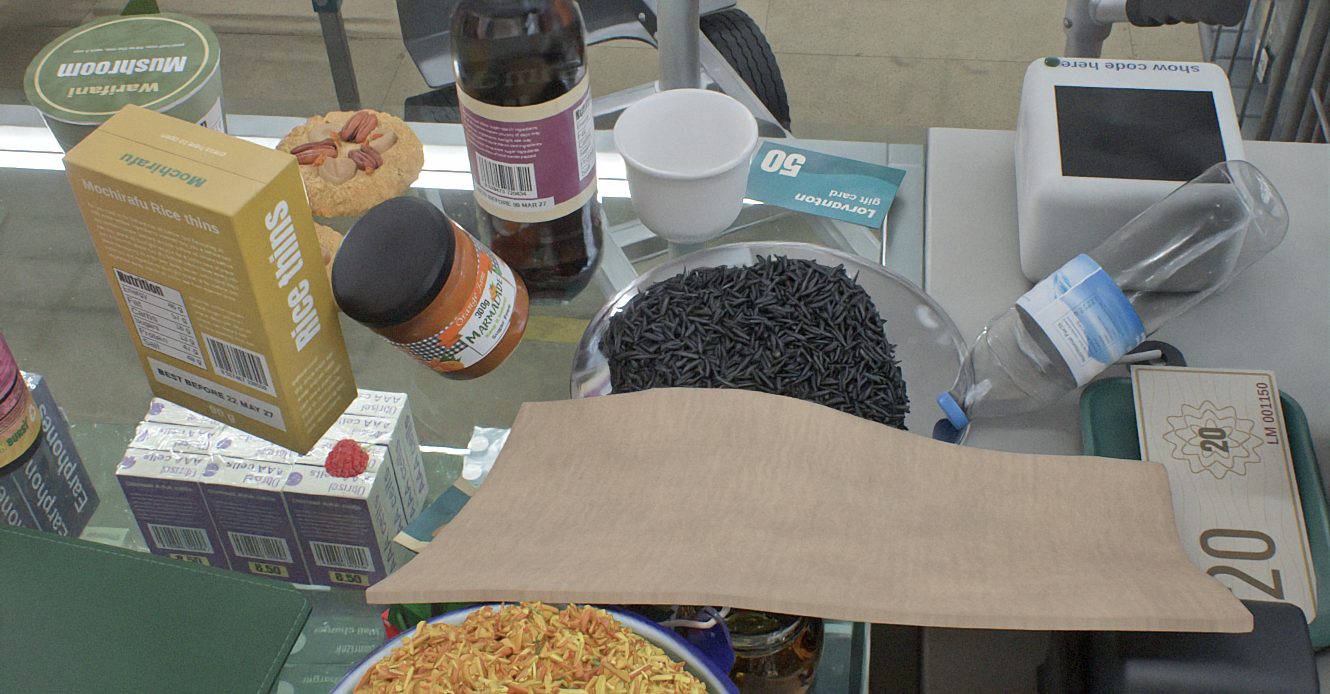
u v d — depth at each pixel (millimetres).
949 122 2395
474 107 719
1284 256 811
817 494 653
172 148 670
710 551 577
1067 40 1337
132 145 673
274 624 667
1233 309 784
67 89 785
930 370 756
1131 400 731
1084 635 598
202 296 687
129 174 658
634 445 688
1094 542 632
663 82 1179
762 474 666
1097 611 505
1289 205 840
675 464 673
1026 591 536
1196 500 683
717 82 2022
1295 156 870
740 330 740
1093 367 704
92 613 675
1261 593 652
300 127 907
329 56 2196
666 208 808
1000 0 2635
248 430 749
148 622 671
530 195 745
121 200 667
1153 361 760
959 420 716
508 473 683
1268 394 718
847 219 847
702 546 584
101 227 690
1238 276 801
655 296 767
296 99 2517
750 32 2159
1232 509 679
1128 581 543
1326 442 718
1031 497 668
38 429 746
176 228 661
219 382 731
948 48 2539
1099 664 560
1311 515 674
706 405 699
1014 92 2443
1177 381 726
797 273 770
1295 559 661
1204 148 763
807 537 600
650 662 496
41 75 796
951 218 845
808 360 730
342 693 511
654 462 676
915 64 2510
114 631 668
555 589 528
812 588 532
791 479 663
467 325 727
